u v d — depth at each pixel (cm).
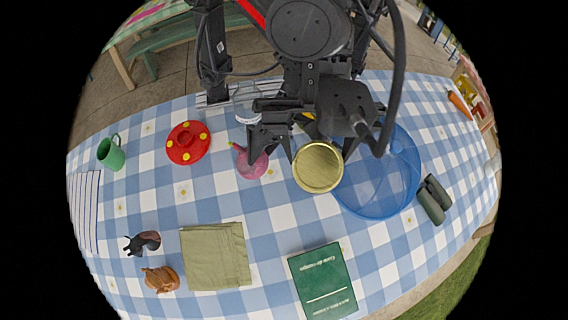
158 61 169.3
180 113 60.4
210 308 41.9
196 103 58.9
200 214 50.3
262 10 24.8
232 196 52.7
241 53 174.7
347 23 13.0
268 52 177.0
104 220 45.6
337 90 16.1
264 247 48.9
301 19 12.4
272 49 179.2
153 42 120.4
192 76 161.3
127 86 146.3
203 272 44.5
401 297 109.9
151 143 56.0
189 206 50.8
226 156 56.4
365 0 13.4
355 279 47.2
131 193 50.0
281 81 63.7
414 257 49.7
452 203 51.6
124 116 143.5
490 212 138.1
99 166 51.5
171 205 50.3
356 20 36.3
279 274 46.8
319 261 46.1
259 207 52.3
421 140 64.4
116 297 36.8
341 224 52.2
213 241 47.5
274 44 14.5
